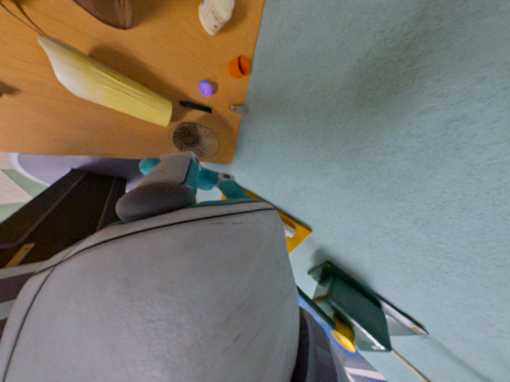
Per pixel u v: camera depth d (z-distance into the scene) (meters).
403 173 0.173
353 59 0.186
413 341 0.202
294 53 0.246
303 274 0.347
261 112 0.339
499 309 0.141
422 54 0.144
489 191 0.131
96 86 0.160
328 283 0.246
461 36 0.126
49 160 0.525
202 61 0.258
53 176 0.559
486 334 0.150
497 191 0.128
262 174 0.387
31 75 0.159
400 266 0.195
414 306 0.192
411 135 0.161
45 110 0.179
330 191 0.249
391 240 0.196
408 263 0.188
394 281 0.204
